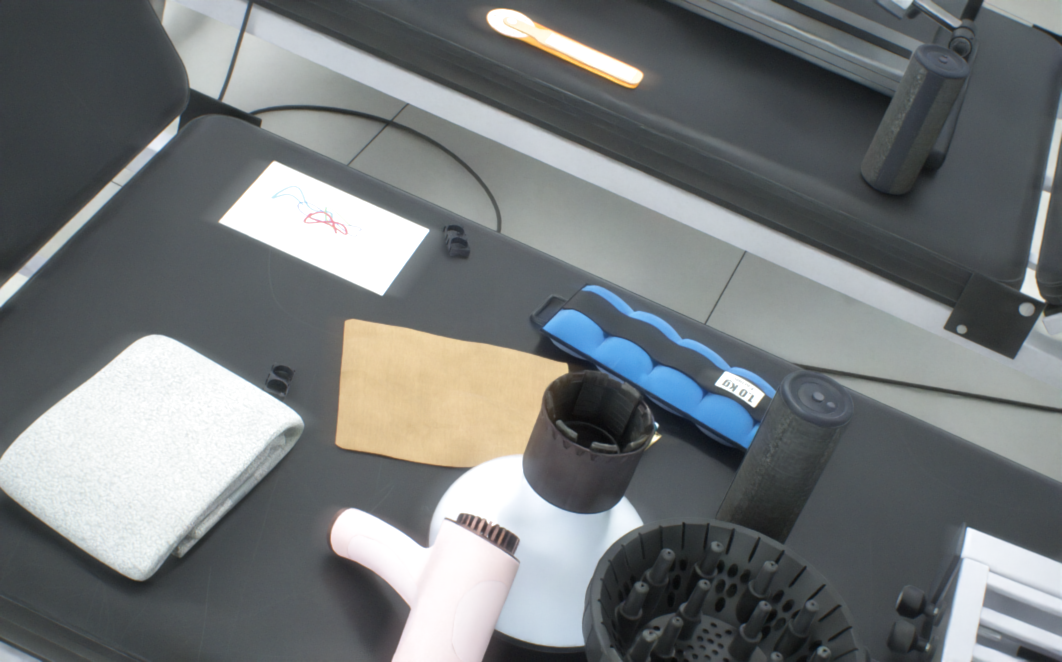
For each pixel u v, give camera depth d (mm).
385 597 1477
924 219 2144
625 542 1427
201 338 1643
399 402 1646
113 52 1808
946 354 2858
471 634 1368
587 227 2840
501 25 2194
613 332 1761
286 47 2234
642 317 1789
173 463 1457
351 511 1480
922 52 2071
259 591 1445
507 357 1726
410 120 2923
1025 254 2169
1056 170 2330
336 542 1471
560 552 1448
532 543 1448
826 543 1676
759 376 1832
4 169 1647
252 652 1398
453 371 1705
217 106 1940
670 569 1488
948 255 2118
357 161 2800
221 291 1698
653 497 1658
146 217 1747
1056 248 2139
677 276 2810
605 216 2876
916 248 2121
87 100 1761
